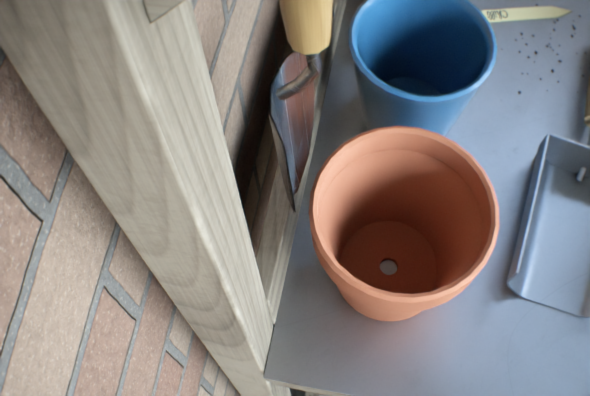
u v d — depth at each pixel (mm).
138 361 417
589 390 550
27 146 234
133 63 167
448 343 567
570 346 563
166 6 160
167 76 191
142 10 161
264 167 755
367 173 526
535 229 595
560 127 635
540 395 550
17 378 256
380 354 565
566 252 590
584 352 561
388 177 538
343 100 647
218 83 487
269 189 819
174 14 186
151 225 277
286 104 417
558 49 667
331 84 654
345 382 557
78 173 283
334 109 644
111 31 154
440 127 575
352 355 565
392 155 517
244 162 638
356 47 530
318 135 635
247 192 682
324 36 317
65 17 151
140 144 208
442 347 566
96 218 312
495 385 554
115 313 361
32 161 240
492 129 635
